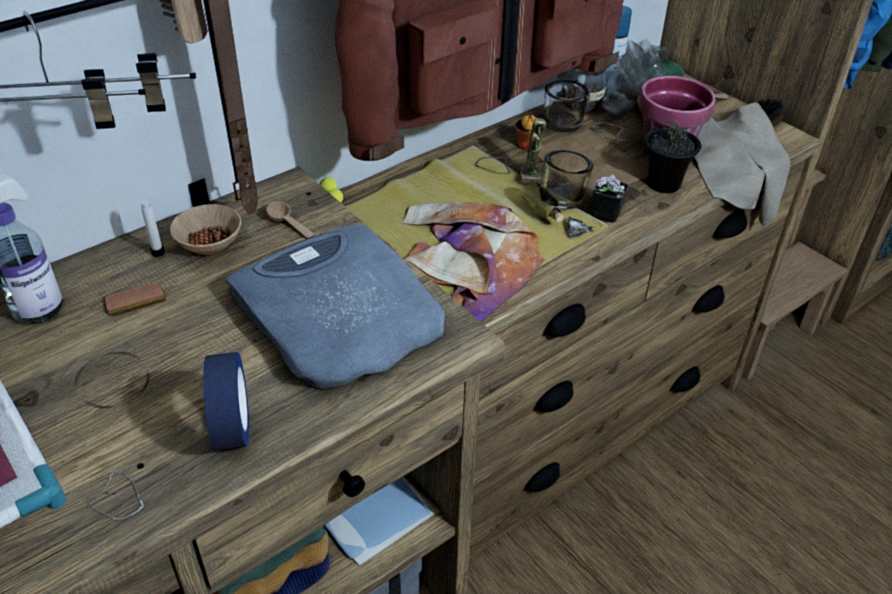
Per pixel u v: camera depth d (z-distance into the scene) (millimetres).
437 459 1505
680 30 2012
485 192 1646
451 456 1452
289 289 1263
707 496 2114
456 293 1440
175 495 1051
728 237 1760
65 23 1195
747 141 1786
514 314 1429
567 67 1639
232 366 1049
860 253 2418
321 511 1241
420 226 1580
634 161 1746
